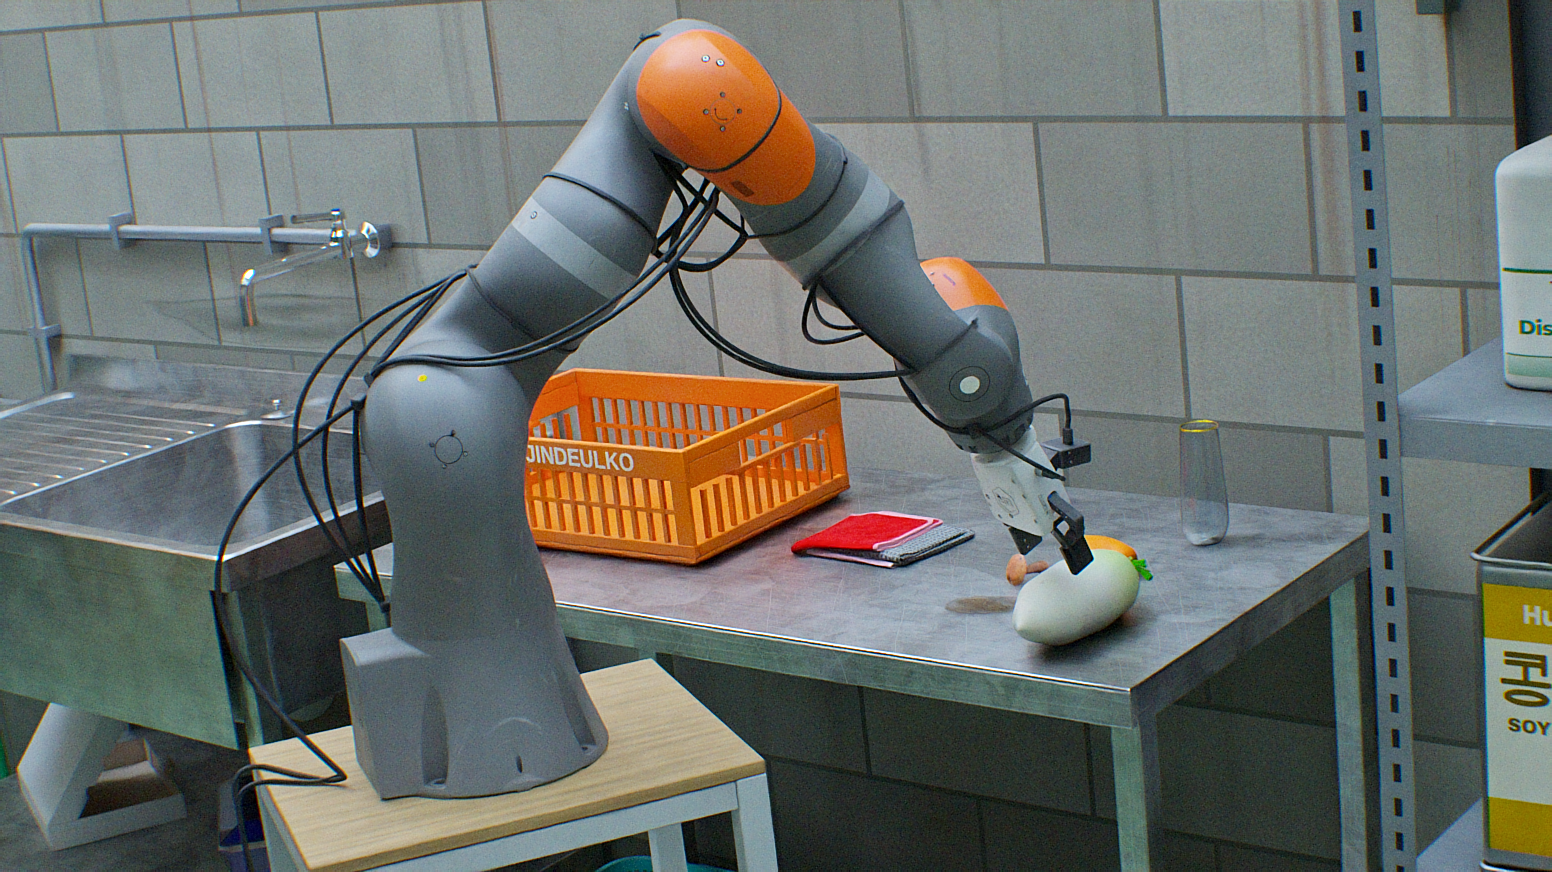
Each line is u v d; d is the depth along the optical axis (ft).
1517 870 8.845
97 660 12.371
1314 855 10.966
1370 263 8.272
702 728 8.661
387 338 13.867
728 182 8.056
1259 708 10.947
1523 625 8.522
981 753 12.002
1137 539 10.356
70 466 13.654
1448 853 9.057
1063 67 10.701
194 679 11.874
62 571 12.358
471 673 8.246
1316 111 10.013
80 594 12.309
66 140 15.280
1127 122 10.578
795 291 11.958
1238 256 10.418
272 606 11.873
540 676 8.343
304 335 14.311
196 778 15.181
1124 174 10.657
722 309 12.274
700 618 9.981
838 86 11.475
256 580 11.605
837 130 11.546
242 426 14.174
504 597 8.228
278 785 8.543
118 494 13.562
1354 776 10.403
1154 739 8.954
